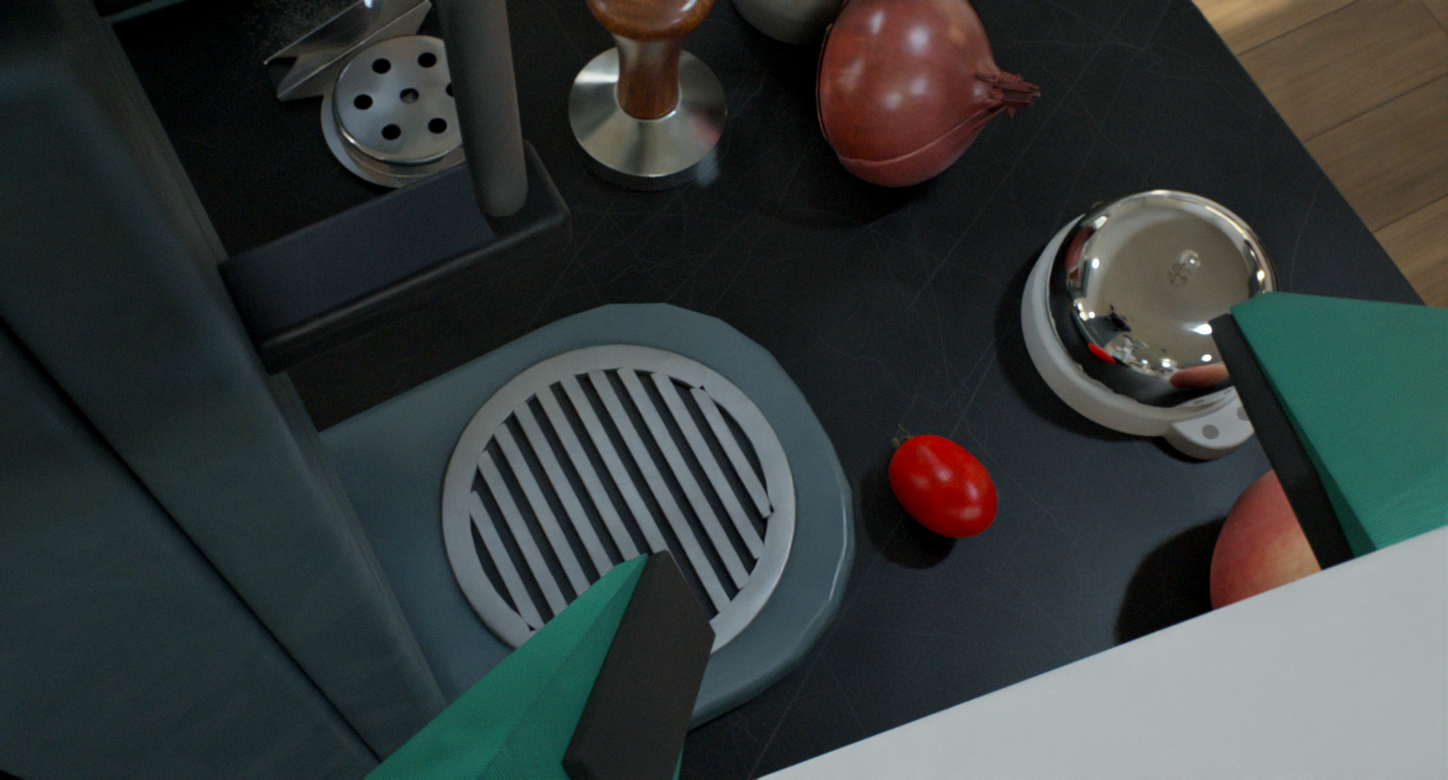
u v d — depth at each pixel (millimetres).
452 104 565
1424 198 1683
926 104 525
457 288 225
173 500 189
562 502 493
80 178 129
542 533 492
